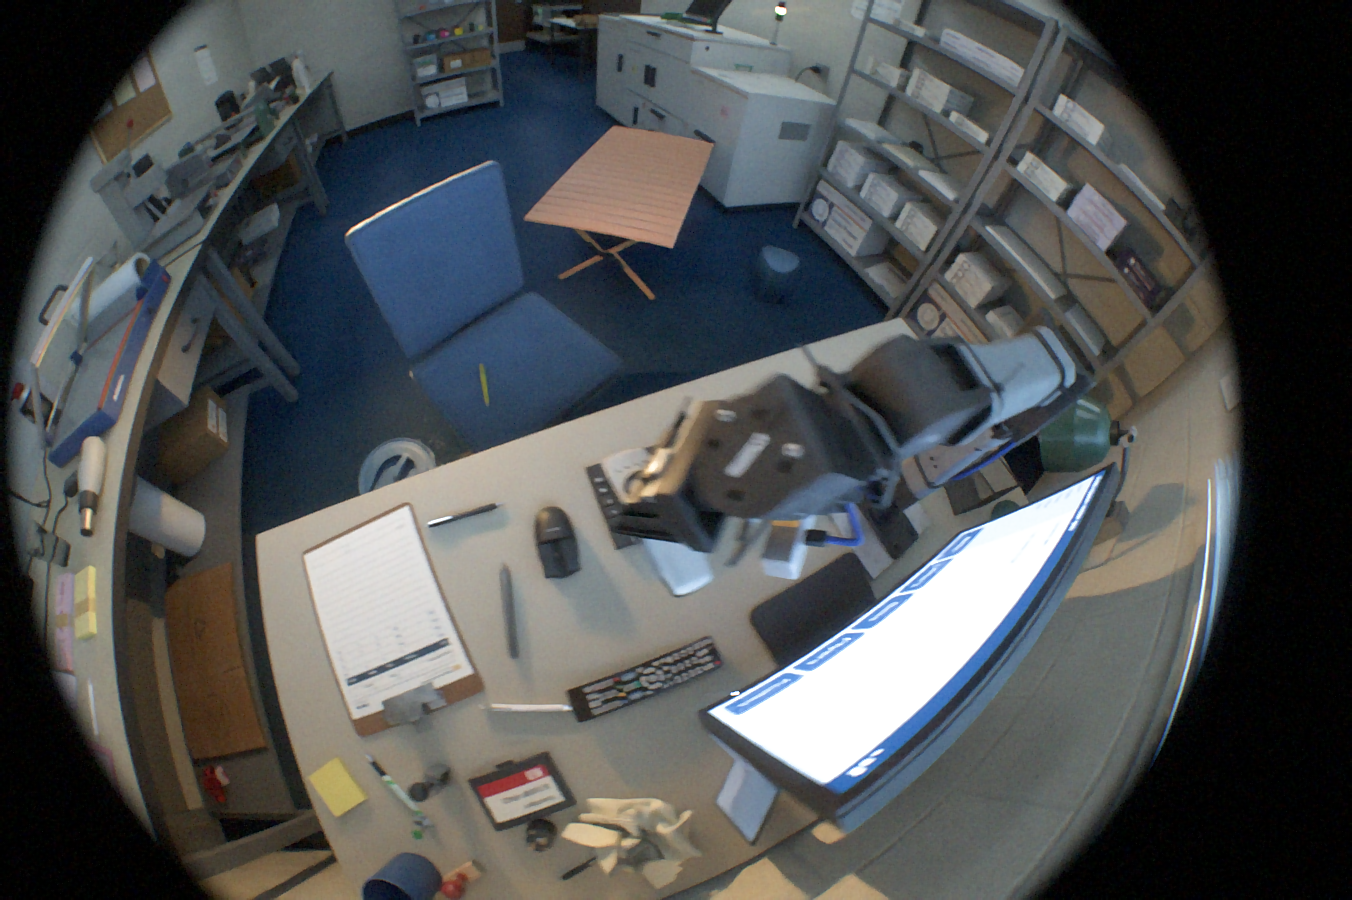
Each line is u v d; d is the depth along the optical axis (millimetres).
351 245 739
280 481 1346
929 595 367
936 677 207
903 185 1681
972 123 1032
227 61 1365
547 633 535
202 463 1091
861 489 245
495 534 598
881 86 1287
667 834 369
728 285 1986
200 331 844
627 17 2088
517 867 359
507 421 1006
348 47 2271
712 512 327
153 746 472
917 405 186
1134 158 527
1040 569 227
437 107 3100
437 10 2370
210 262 938
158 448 974
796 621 543
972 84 1093
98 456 413
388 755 421
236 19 1244
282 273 1975
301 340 1703
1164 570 254
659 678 492
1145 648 198
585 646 530
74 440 407
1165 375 745
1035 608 184
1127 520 466
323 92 2210
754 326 1856
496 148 2735
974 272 1357
